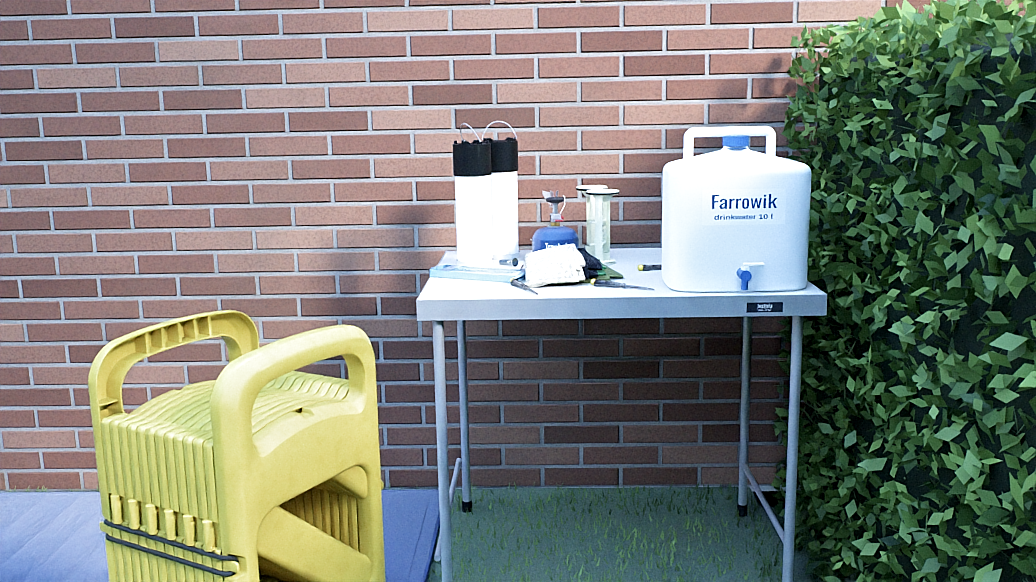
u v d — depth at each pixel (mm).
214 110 2571
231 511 1144
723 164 1888
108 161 2607
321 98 2552
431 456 2743
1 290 2683
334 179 2599
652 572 2256
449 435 2729
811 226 2262
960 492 1474
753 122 2533
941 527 1558
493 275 2079
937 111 1671
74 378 2728
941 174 1538
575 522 2526
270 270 2650
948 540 1544
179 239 2639
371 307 2662
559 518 2552
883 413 1810
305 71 2539
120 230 2644
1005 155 1314
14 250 2664
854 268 2042
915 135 1698
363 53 2526
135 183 2617
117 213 2630
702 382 2680
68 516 2559
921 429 1762
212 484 1148
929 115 1659
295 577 1317
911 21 1688
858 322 1959
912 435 1661
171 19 2523
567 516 2564
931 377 1579
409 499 2621
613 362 2672
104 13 2529
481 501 2661
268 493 1180
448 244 2620
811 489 2331
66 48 2546
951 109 1614
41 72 2560
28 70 2561
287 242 2632
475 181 2214
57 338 2707
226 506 1143
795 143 2411
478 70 2526
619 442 2722
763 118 2528
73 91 2573
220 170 2598
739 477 2529
